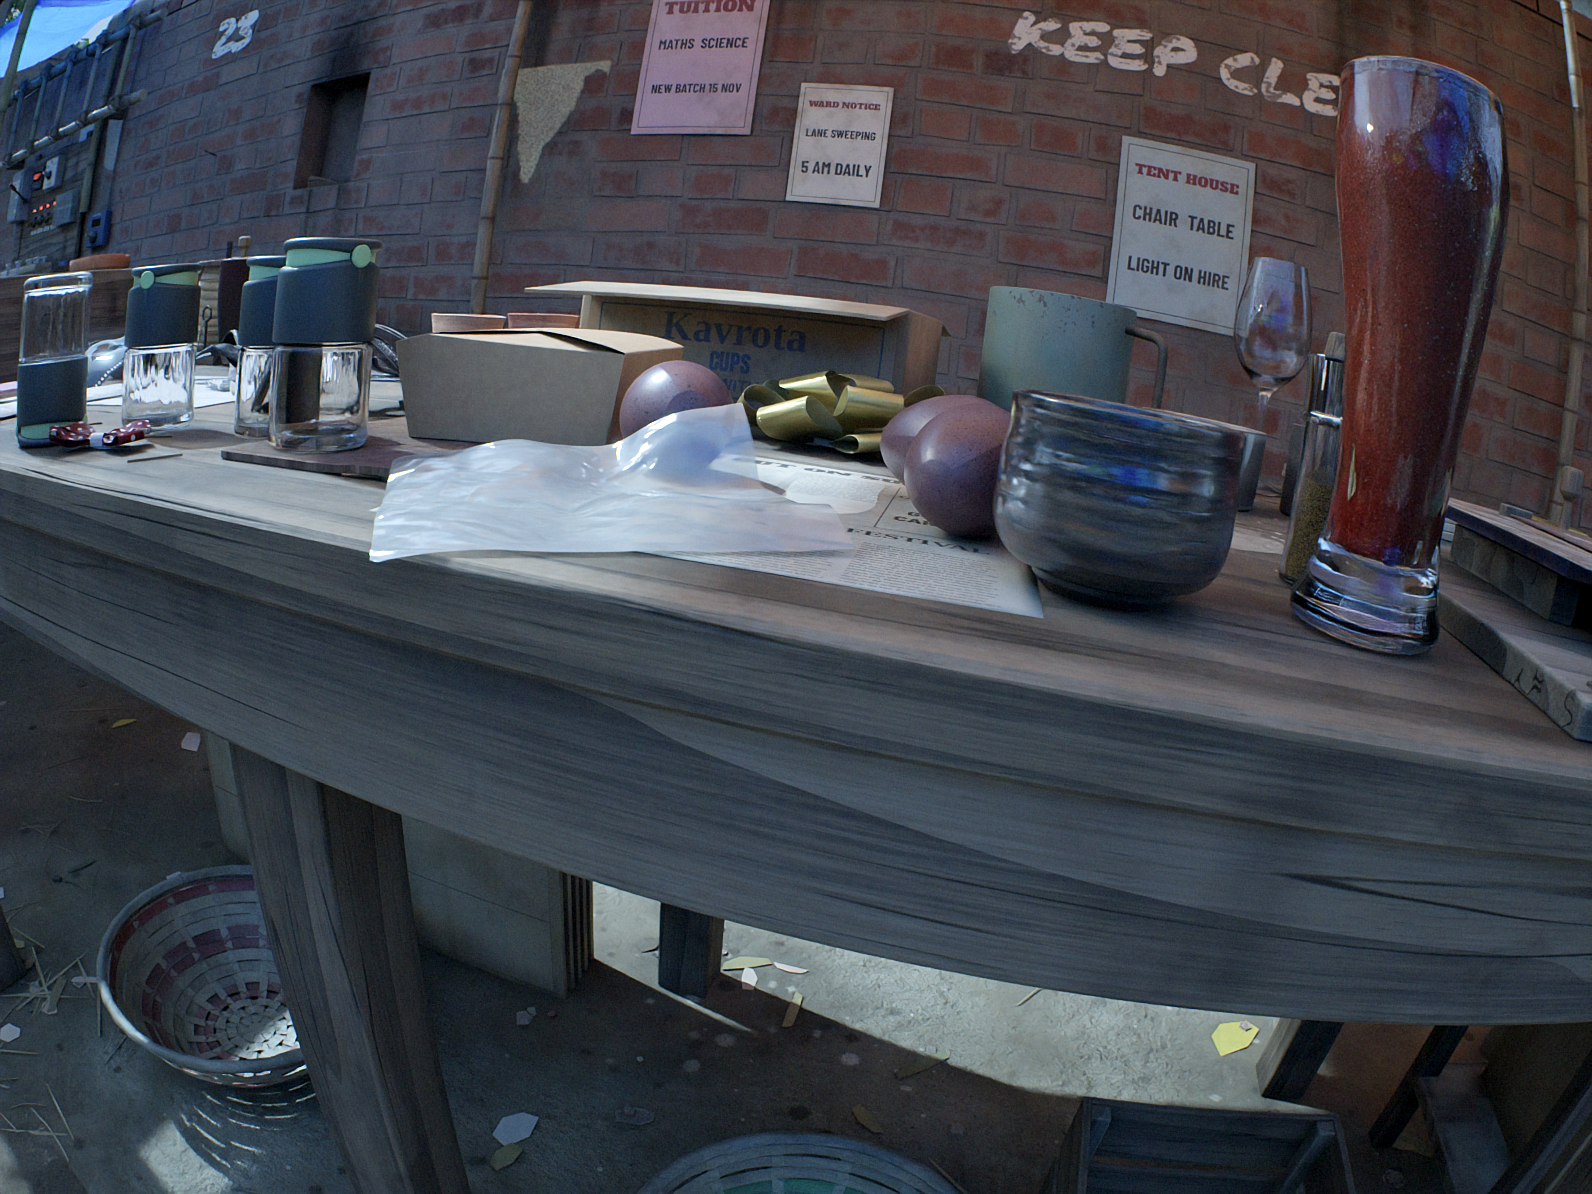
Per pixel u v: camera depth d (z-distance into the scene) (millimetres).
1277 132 1630
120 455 411
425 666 315
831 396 650
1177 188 1722
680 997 1173
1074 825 271
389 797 337
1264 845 257
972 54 1751
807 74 1849
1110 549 299
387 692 323
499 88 2012
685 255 2022
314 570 306
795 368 769
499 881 1095
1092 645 283
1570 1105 511
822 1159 814
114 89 2345
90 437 416
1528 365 1588
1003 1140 961
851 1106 1008
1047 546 312
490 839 328
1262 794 243
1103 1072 1086
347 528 312
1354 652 313
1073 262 1824
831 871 294
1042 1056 1118
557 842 319
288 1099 817
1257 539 541
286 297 397
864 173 1877
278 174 2234
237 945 1002
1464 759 224
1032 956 285
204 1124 725
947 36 1754
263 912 430
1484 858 238
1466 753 225
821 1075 1058
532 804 318
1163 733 246
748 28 1841
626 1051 1052
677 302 778
